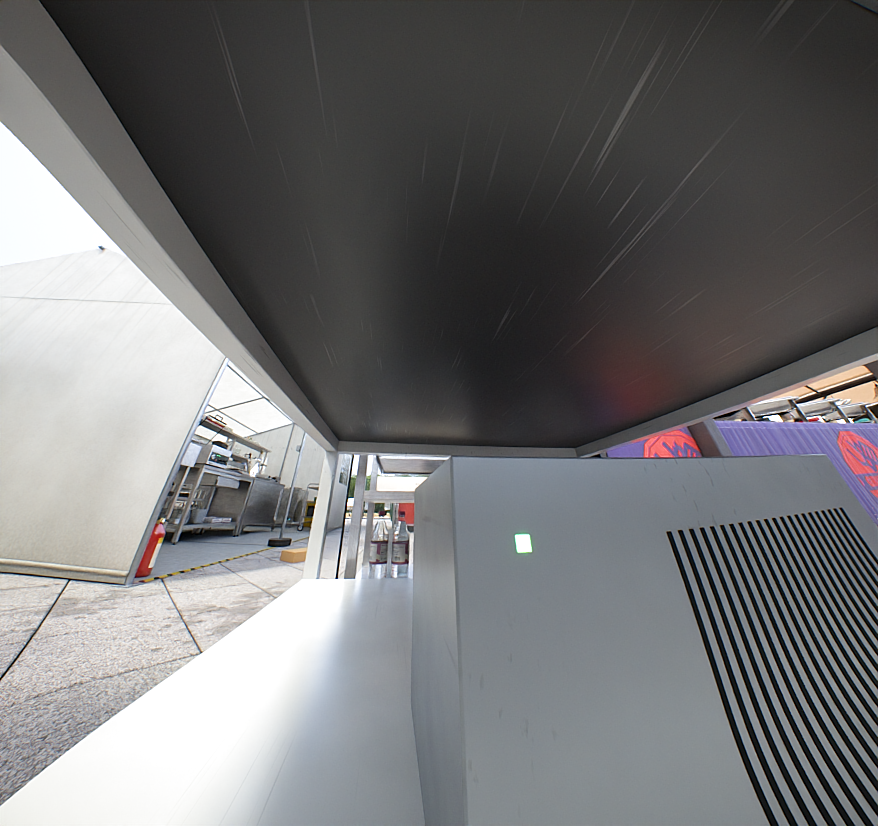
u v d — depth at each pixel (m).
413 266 0.263
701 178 0.181
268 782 0.146
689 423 0.635
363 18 0.118
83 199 0.153
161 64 0.126
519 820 0.071
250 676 0.262
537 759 0.080
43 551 1.064
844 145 0.152
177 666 0.559
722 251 0.237
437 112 0.155
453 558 0.115
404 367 0.449
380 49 0.129
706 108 0.144
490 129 0.163
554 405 0.616
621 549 0.125
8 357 1.545
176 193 0.191
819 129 0.146
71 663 0.503
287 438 7.014
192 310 0.258
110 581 1.066
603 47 0.125
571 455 1.037
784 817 0.078
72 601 0.825
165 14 0.110
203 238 0.228
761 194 0.187
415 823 0.127
